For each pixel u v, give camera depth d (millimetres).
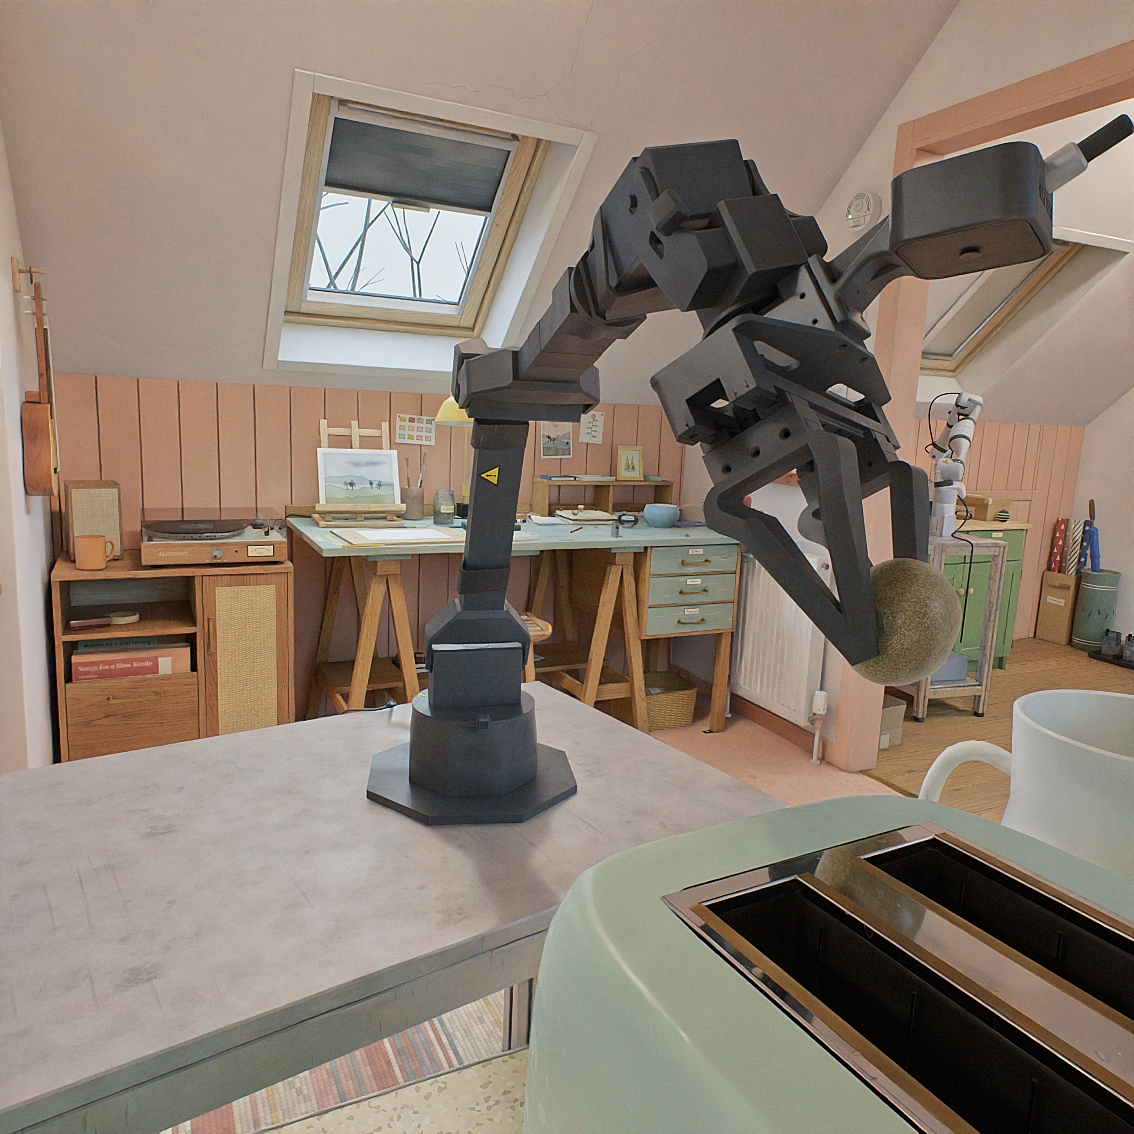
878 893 237
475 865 717
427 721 828
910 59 2706
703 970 202
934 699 3969
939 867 271
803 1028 185
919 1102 165
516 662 861
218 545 2737
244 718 2852
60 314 2650
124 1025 521
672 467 3930
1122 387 4869
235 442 3098
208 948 596
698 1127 169
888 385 2854
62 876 677
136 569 2654
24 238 2420
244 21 2110
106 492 2723
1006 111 2445
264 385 3107
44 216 2383
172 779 854
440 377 3306
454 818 784
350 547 2600
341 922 631
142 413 2954
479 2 2217
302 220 2824
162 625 2746
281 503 3202
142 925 619
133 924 620
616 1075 192
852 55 2638
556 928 234
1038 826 402
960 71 2590
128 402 2929
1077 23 2276
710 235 334
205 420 3042
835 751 3133
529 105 2486
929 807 295
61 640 2580
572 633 3713
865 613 296
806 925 241
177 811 789
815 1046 179
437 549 2716
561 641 3830
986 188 286
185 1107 518
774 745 3310
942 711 3806
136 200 2412
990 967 207
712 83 2586
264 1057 542
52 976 562
